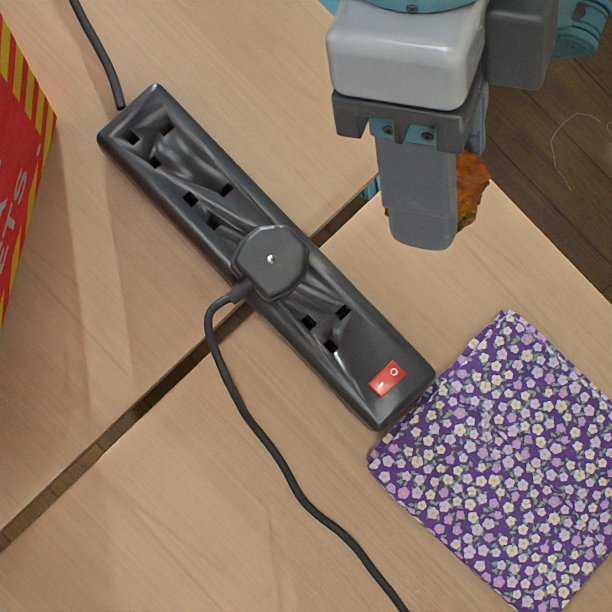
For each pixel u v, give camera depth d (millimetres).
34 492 835
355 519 851
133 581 835
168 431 846
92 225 854
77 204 854
